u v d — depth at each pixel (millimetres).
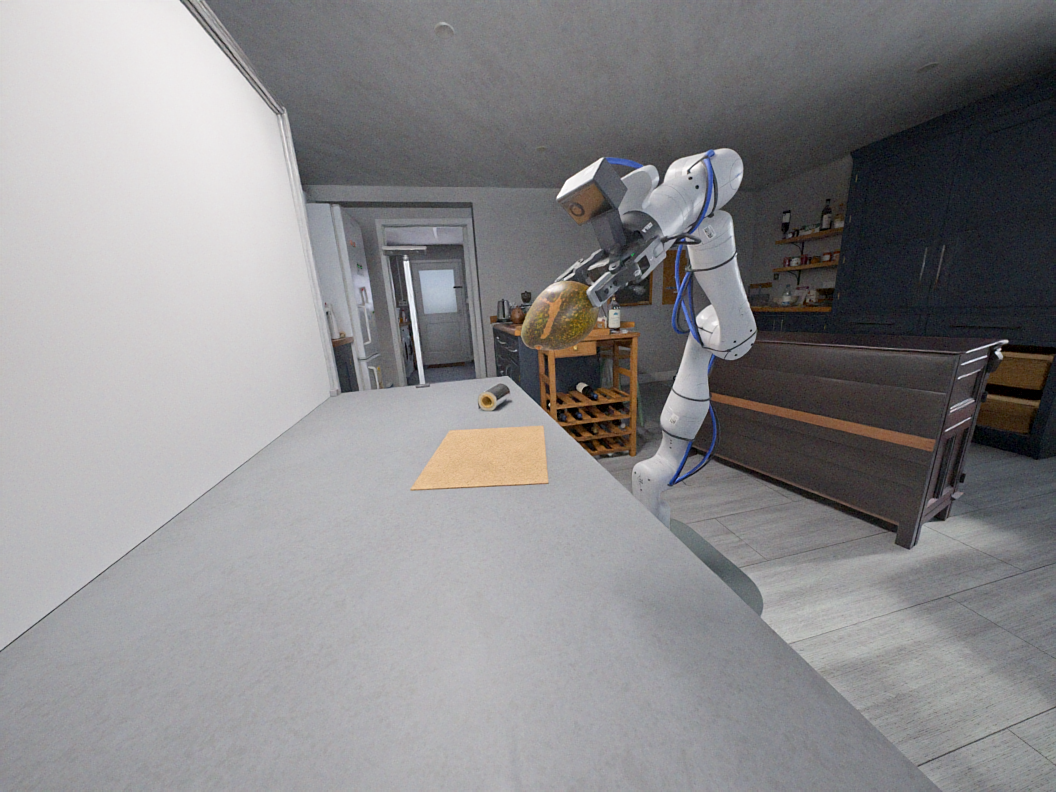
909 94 2329
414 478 692
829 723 264
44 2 484
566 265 4017
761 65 1948
